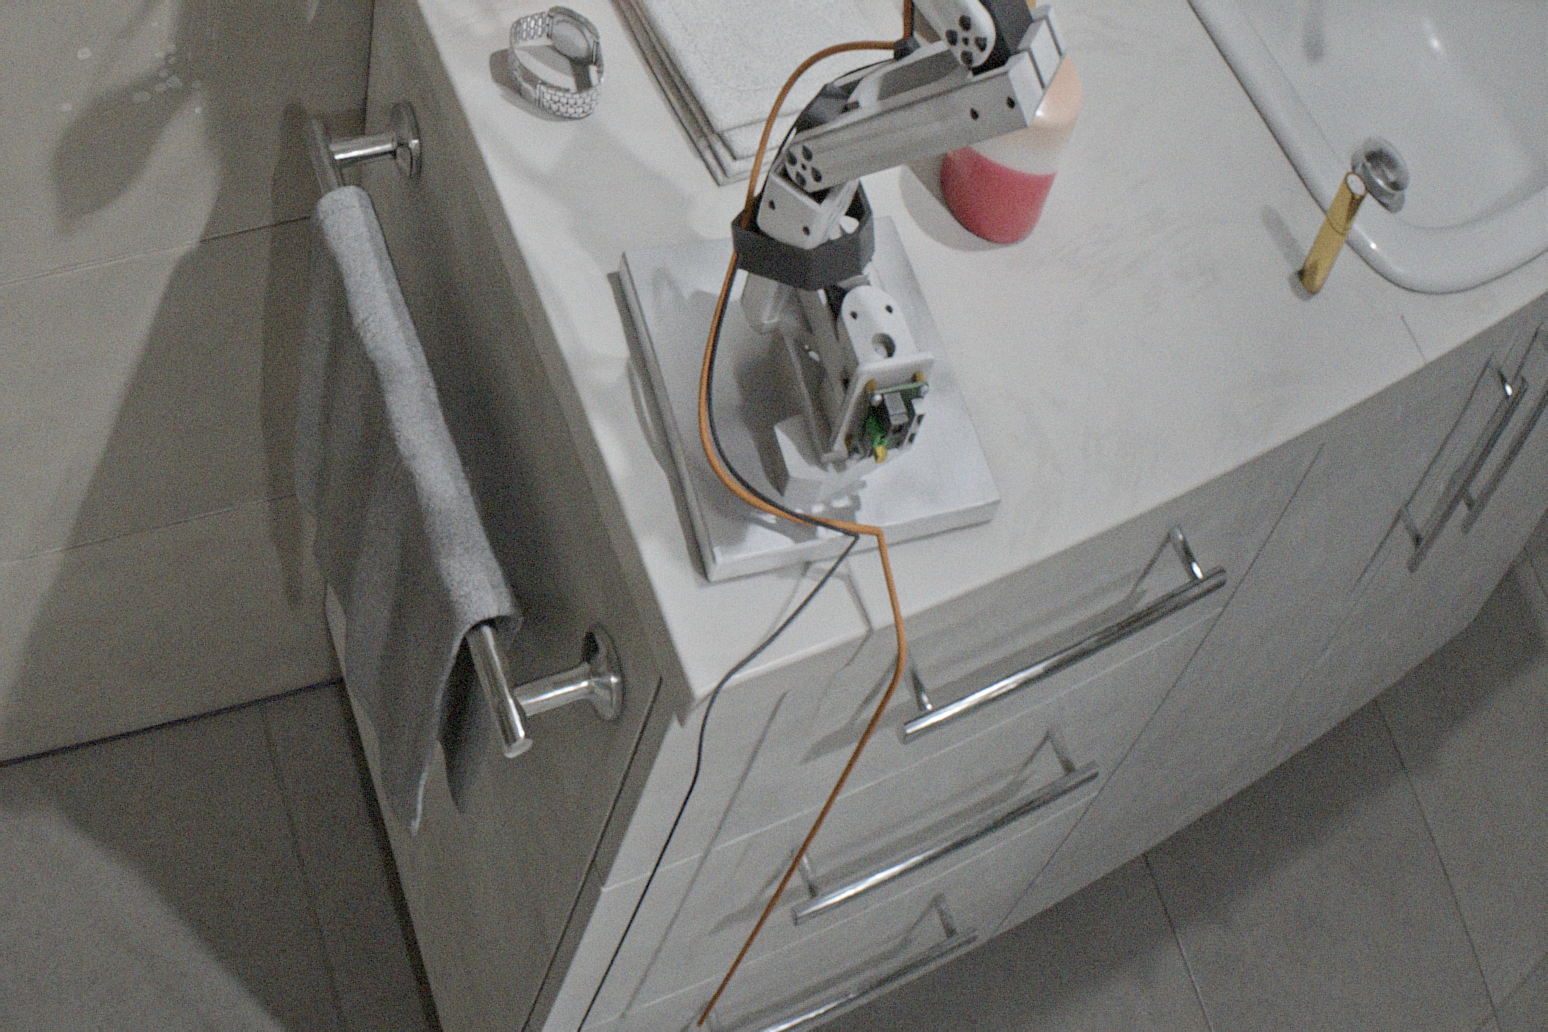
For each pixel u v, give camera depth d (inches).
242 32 45.51
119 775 65.46
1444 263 34.24
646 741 33.17
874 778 37.68
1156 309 34.41
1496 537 51.08
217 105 46.92
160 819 64.29
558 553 37.16
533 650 39.74
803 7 39.25
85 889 62.50
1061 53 25.83
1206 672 43.05
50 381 52.26
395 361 39.13
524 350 37.74
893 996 57.95
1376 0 47.28
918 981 58.20
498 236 37.27
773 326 32.28
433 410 38.42
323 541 46.74
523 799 41.89
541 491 37.80
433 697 37.57
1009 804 39.01
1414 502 42.12
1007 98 25.43
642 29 39.68
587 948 39.03
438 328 44.20
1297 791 60.68
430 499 36.98
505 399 39.53
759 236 31.01
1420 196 43.62
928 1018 57.18
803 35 38.62
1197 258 35.29
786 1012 49.71
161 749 66.14
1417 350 33.20
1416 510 42.90
